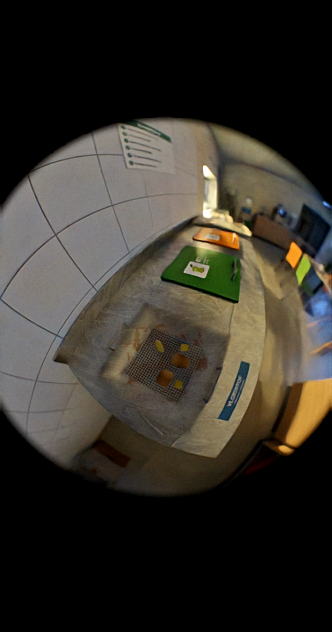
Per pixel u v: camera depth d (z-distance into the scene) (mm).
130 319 314
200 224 732
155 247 498
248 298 306
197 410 166
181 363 269
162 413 173
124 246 349
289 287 1308
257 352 213
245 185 1445
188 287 358
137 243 400
